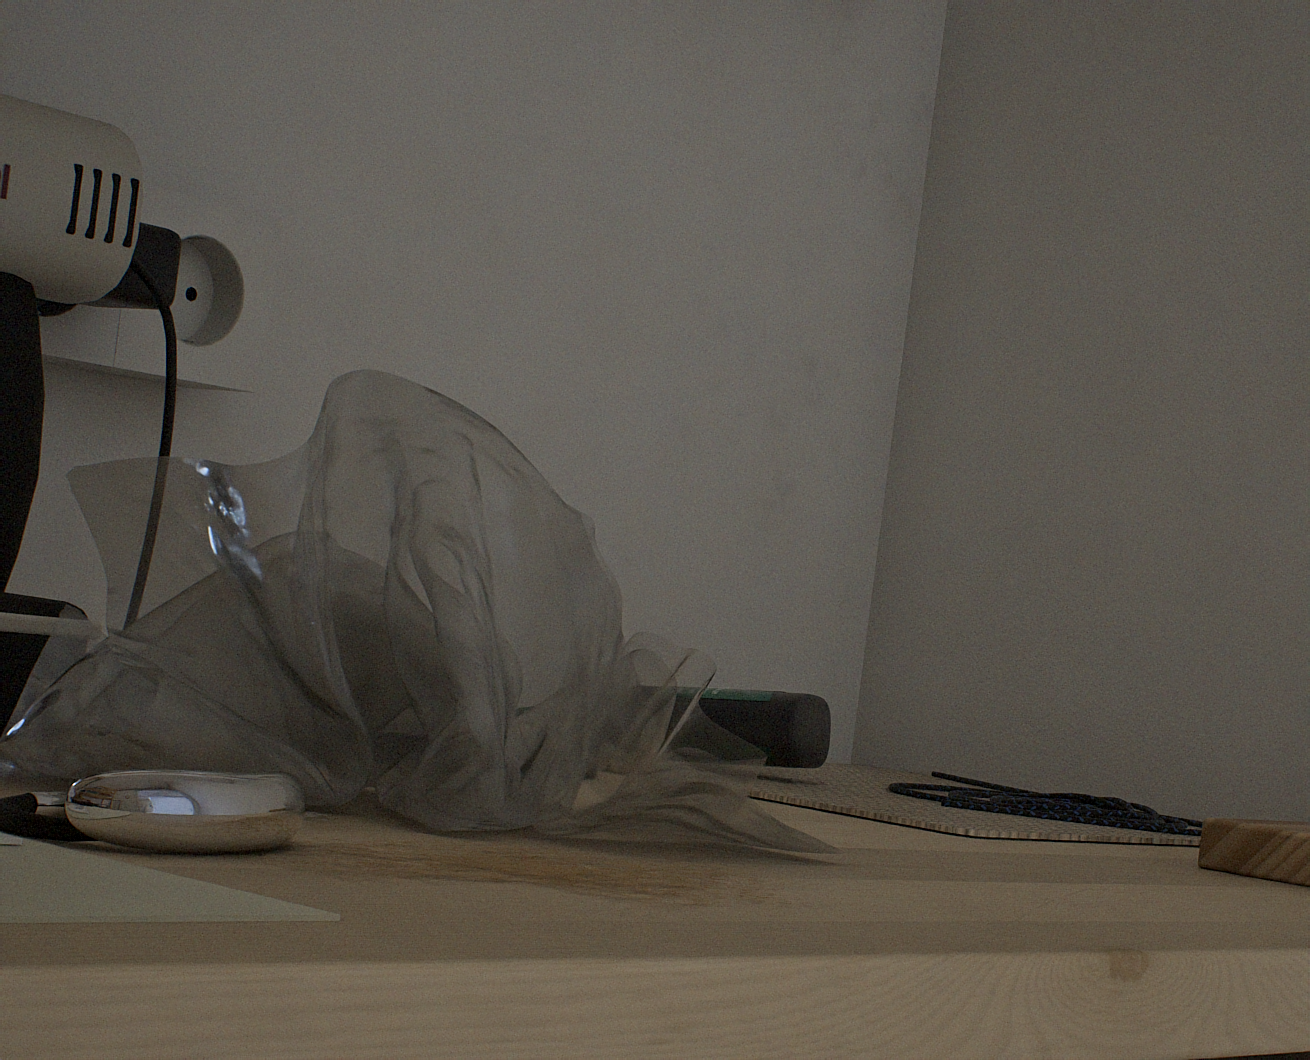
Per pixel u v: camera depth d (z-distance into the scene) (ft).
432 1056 1.668
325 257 3.715
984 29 4.596
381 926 1.793
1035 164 4.509
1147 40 4.390
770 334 4.398
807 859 2.703
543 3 3.965
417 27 3.795
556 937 1.852
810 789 3.664
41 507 3.421
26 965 1.456
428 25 3.810
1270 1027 2.406
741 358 4.352
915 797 3.786
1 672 2.856
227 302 3.466
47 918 1.618
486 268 3.933
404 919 1.844
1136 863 3.215
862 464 4.600
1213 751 4.213
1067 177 4.467
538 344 4.023
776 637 4.480
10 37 3.325
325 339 3.728
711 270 4.281
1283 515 4.169
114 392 3.485
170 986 1.517
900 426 4.641
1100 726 4.344
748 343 4.361
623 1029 1.792
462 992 1.682
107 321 3.304
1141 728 4.297
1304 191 4.190
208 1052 1.541
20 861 1.859
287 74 3.638
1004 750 4.456
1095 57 4.451
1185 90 4.338
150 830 2.017
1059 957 2.159
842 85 4.469
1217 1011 2.338
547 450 4.057
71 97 3.396
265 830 2.105
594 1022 1.771
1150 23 4.389
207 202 3.395
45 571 3.434
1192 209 4.313
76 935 1.583
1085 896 2.688
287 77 3.639
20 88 3.342
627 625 4.218
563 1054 1.753
